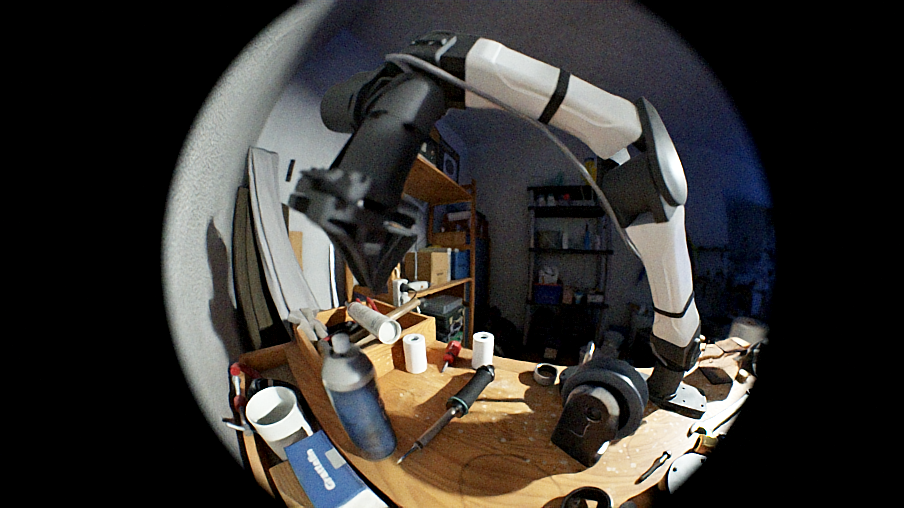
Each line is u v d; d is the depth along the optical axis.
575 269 1.808
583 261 1.763
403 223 0.144
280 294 0.370
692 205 1.006
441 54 0.076
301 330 0.241
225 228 0.172
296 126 0.452
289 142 0.451
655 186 0.086
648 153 0.082
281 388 0.099
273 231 0.361
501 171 2.174
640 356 0.948
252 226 0.311
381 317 0.292
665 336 0.130
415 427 0.159
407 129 0.104
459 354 0.367
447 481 0.085
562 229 1.868
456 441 0.143
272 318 0.374
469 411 0.198
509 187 2.133
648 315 1.182
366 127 0.085
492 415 0.189
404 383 0.250
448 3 0.333
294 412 0.081
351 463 0.086
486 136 2.062
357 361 0.112
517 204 2.099
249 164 0.239
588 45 0.492
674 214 0.088
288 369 0.215
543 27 0.467
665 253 0.106
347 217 0.078
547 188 1.549
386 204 0.101
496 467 0.103
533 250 1.627
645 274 1.404
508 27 0.524
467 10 0.396
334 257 0.807
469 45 0.078
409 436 0.142
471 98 0.126
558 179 1.574
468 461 0.113
